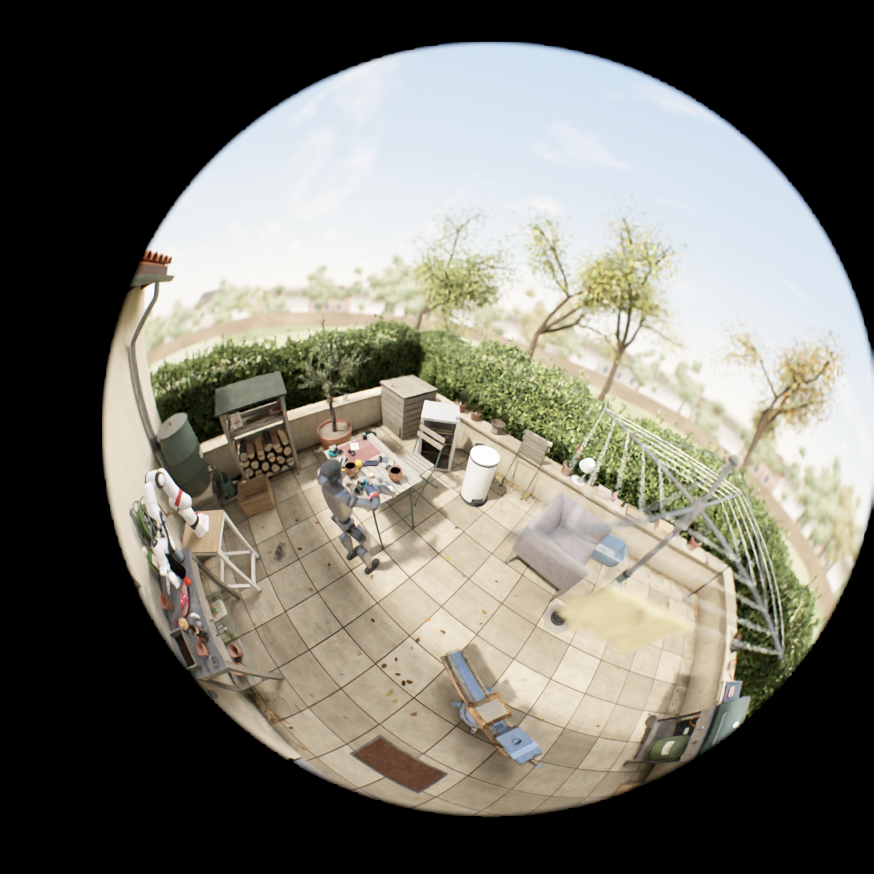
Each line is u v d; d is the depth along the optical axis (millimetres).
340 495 1190
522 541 1952
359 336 3187
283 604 1095
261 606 946
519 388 3251
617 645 488
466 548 2289
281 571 1334
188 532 564
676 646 1318
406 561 1970
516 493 3213
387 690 873
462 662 1030
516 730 566
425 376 4616
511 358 3382
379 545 2020
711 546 2114
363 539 1481
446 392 4037
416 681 1020
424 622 1505
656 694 832
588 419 3022
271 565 1319
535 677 1203
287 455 2255
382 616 1431
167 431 651
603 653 1404
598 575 2258
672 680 924
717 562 1876
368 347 3379
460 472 3302
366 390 3527
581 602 535
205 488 1162
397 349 3855
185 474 871
